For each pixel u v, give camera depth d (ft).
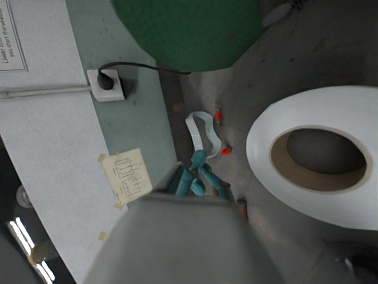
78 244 1.140
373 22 0.288
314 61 0.417
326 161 0.457
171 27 0.226
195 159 0.575
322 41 0.385
